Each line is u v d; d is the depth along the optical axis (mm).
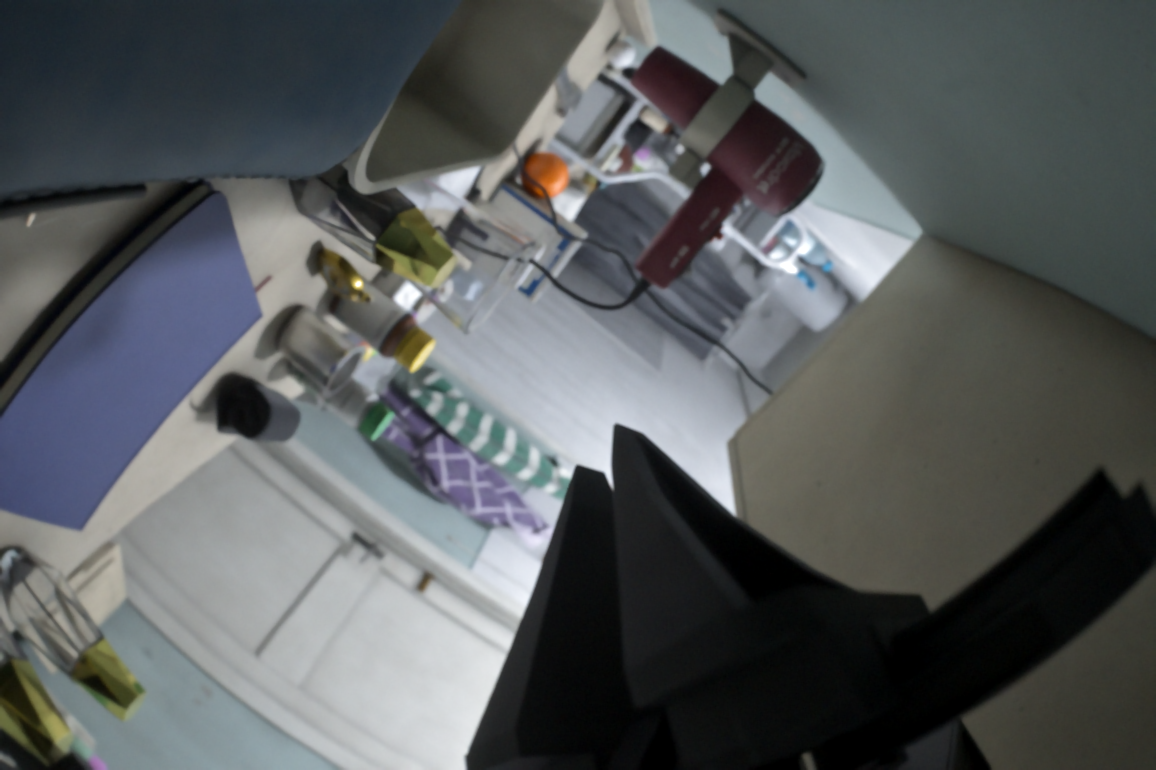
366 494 1947
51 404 167
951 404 340
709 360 3962
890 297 520
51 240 139
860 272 1699
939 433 336
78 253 159
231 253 258
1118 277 187
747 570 102
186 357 273
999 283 355
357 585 1705
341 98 117
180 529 1392
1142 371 182
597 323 3255
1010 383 291
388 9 106
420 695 1536
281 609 1455
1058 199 199
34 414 156
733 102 398
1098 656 129
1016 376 289
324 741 1138
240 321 314
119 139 61
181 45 61
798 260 1572
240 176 107
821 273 3755
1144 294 167
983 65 167
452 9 129
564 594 111
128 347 212
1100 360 219
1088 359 230
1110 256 182
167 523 1370
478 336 2230
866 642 57
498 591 1980
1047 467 226
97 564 784
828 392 525
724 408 3668
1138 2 54
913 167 375
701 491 118
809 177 410
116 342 200
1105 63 90
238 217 266
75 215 146
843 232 1153
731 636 57
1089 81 107
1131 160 114
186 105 71
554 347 2632
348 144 135
